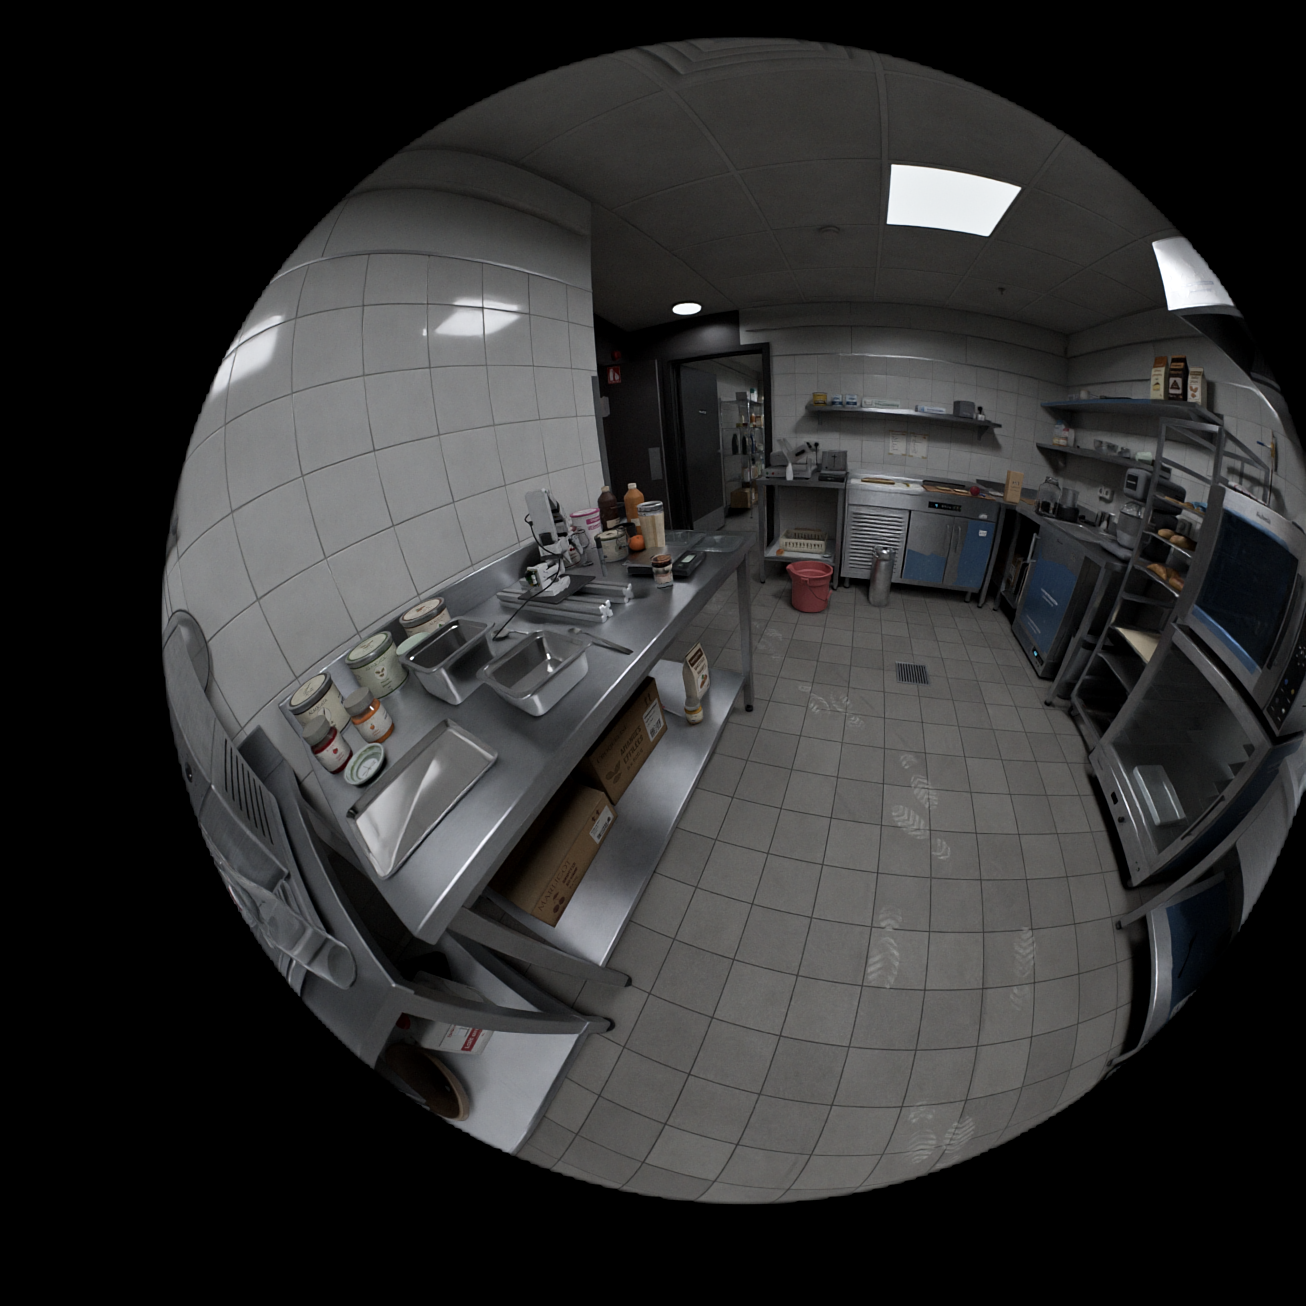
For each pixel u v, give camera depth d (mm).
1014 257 930
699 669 1417
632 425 2744
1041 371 1912
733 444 4743
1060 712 1481
